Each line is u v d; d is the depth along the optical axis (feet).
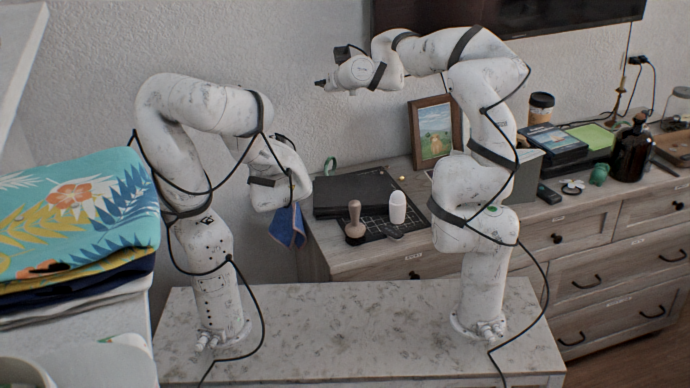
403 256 5.059
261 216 6.138
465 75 3.432
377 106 5.945
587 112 7.039
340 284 4.652
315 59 5.441
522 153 5.140
